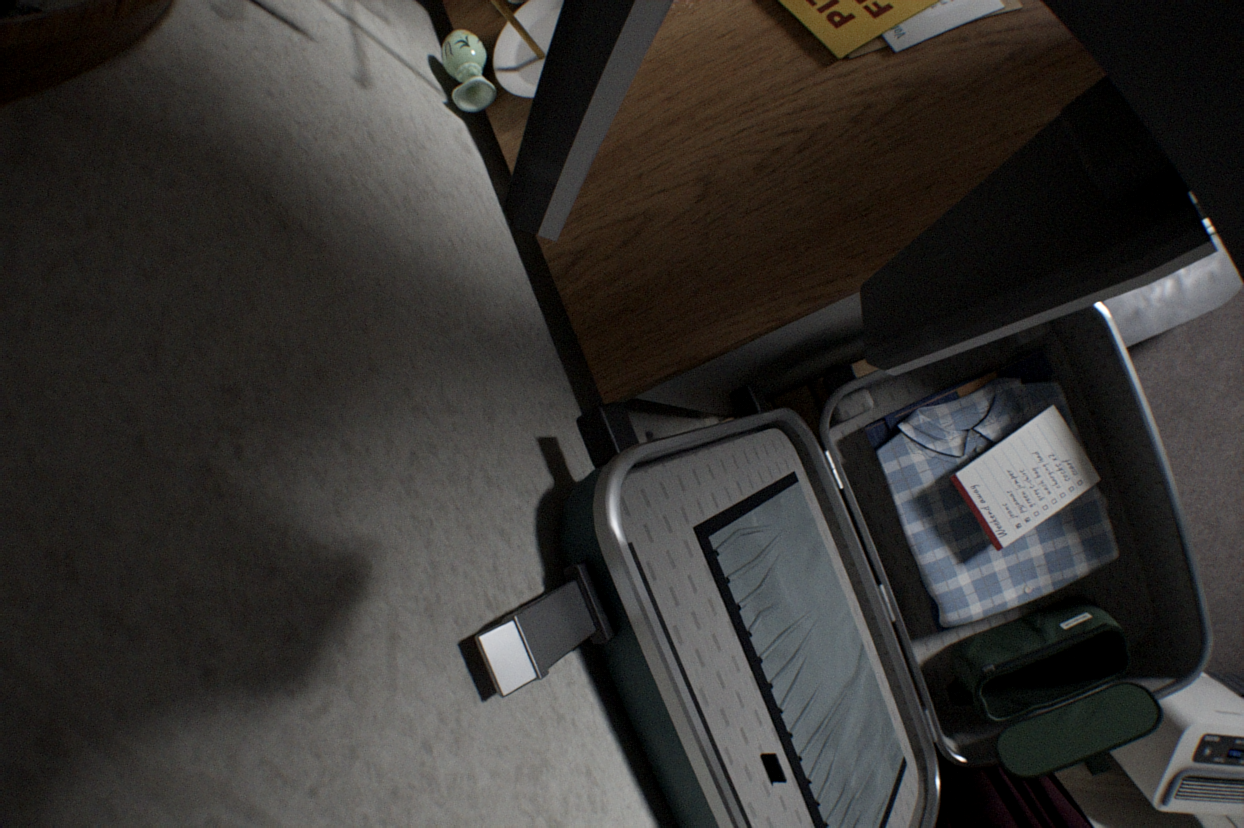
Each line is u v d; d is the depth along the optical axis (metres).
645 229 0.415
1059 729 0.447
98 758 0.083
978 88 0.321
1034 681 0.543
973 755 0.508
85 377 0.113
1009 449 0.519
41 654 0.081
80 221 0.118
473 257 0.378
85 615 0.095
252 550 0.148
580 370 0.490
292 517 0.167
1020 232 0.066
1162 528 0.455
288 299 0.199
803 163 0.370
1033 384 0.534
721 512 0.391
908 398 0.618
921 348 0.086
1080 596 0.549
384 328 0.254
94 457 0.110
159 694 0.104
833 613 0.472
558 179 0.061
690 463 0.387
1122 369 0.442
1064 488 0.499
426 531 0.227
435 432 0.261
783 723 0.351
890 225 0.352
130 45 0.142
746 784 0.303
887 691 0.509
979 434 0.557
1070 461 0.496
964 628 0.601
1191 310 0.682
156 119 0.153
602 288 0.429
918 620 0.620
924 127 0.338
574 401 0.447
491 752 0.203
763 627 0.377
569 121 0.052
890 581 0.629
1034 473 0.510
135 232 0.138
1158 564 0.481
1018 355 0.569
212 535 0.137
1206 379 0.796
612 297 0.426
